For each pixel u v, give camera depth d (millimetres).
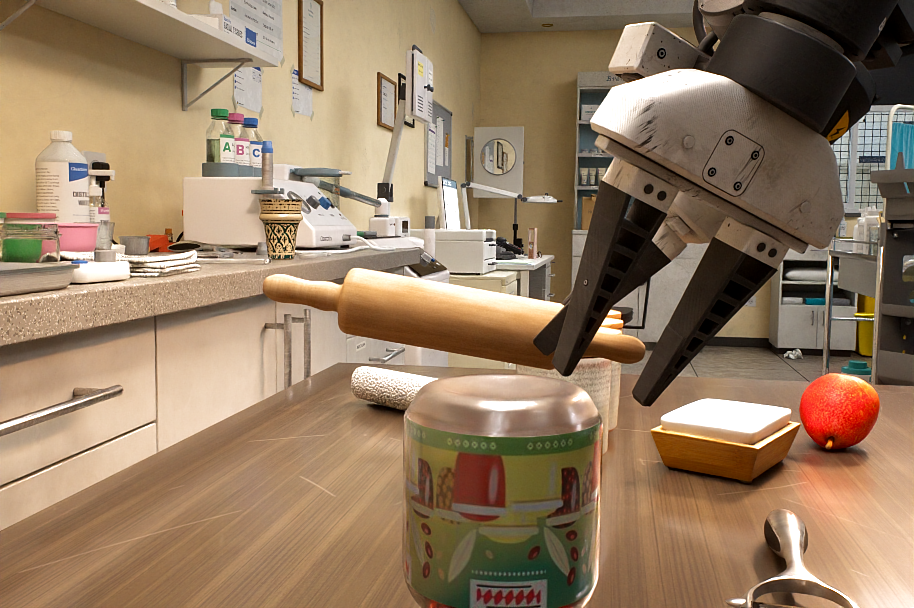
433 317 537
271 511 687
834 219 431
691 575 572
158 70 2204
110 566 576
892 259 2399
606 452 875
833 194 425
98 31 1949
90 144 1930
